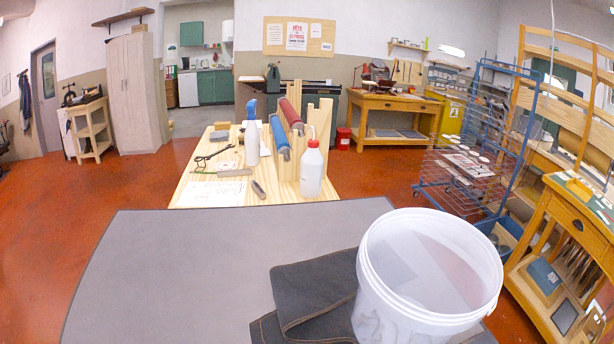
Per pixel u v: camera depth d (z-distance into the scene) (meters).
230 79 5.406
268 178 0.865
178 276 0.412
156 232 0.513
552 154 1.330
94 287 0.330
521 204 2.036
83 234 1.501
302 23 3.015
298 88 1.229
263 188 0.804
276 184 0.832
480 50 3.659
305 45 3.166
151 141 2.948
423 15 3.223
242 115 3.453
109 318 0.285
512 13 2.986
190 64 5.497
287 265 0.458
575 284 0.933
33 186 1.912
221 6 5.014
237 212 0.616
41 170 2.316
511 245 1.513
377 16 3.143
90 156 2.604
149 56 2.635
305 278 0.432
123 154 2.952
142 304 0.336
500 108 3.938
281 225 0.583
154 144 3.041
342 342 0.321
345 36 3.217
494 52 3.723
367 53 3.388
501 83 3.798
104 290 0.333
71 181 2.191
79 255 1.294
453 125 3.557
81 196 1.964
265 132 1.304
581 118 0.957
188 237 0.514
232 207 0.637
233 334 0.324
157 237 0.498
